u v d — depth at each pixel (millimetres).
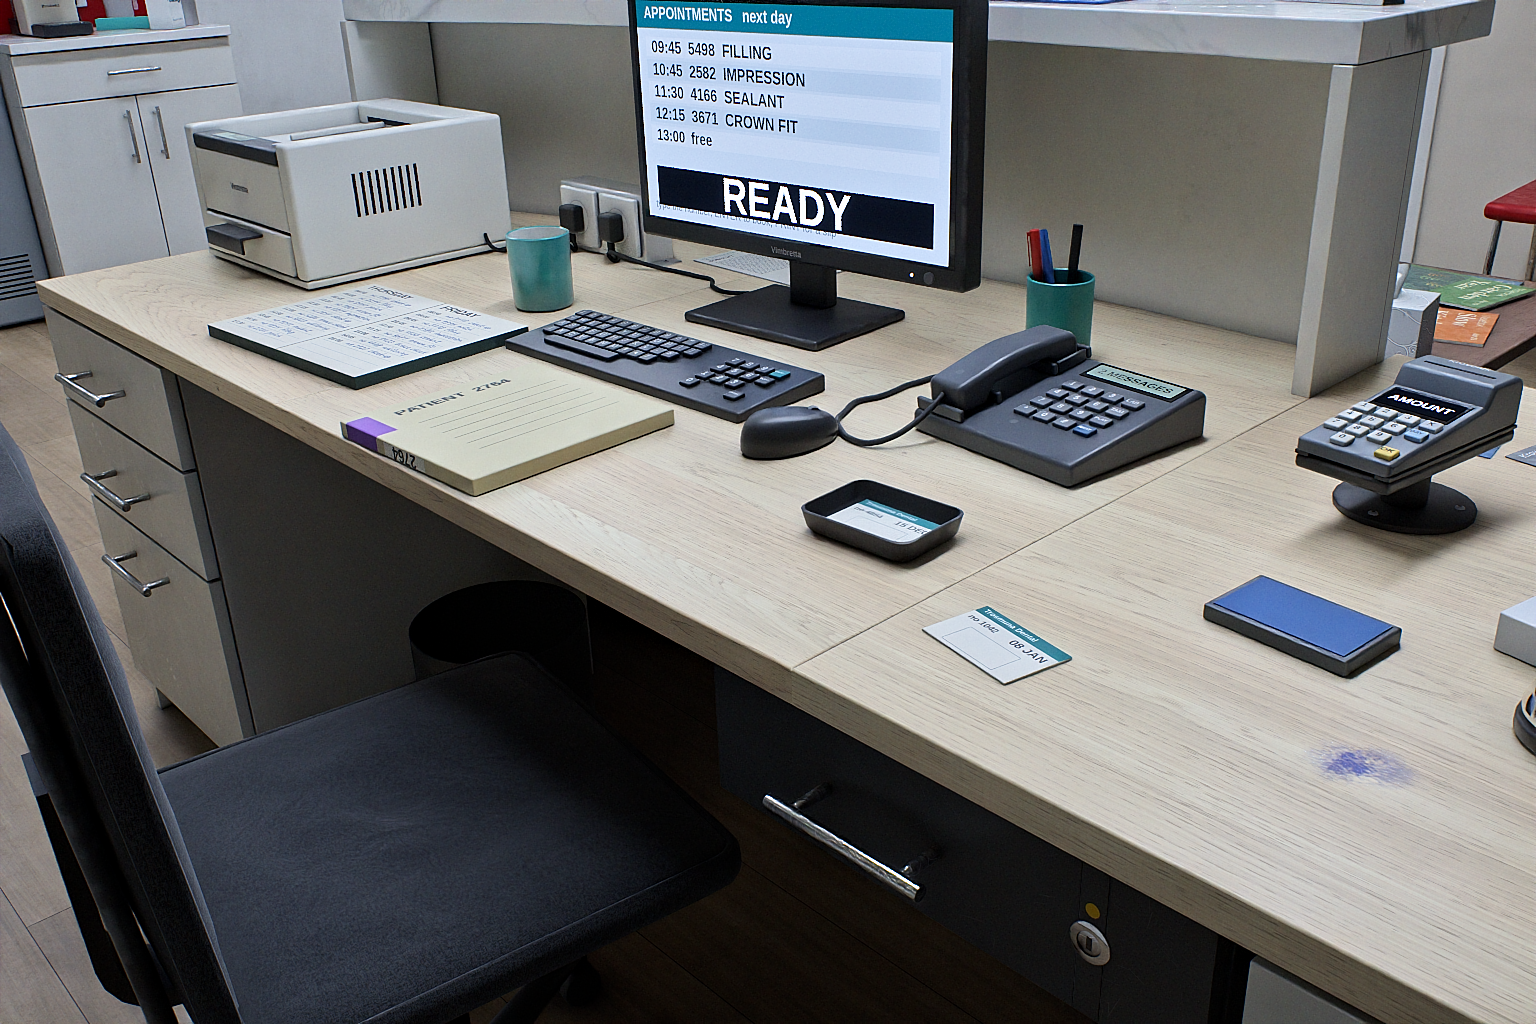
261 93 5195
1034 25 1516
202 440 1777
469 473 1222
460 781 1303
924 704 883
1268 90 1473
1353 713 856
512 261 1745
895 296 1776
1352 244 1346
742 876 1865
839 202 1569
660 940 1756
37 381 3995
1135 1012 803
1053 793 791
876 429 1338
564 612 2051
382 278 1956
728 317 1671
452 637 2054
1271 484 1184
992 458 1256
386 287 1845
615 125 2177
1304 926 684
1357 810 767
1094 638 952
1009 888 852
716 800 2025
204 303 1863
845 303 1710
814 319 1650
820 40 1513
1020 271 1802
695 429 1355
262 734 1404
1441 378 1110
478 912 1130
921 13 1413
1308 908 696
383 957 1084
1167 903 742
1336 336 1379
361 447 1342
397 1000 1054
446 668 1852
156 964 1172
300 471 1884
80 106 4340
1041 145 1720
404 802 1279
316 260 1889
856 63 1490
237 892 1154
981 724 859
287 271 1915
